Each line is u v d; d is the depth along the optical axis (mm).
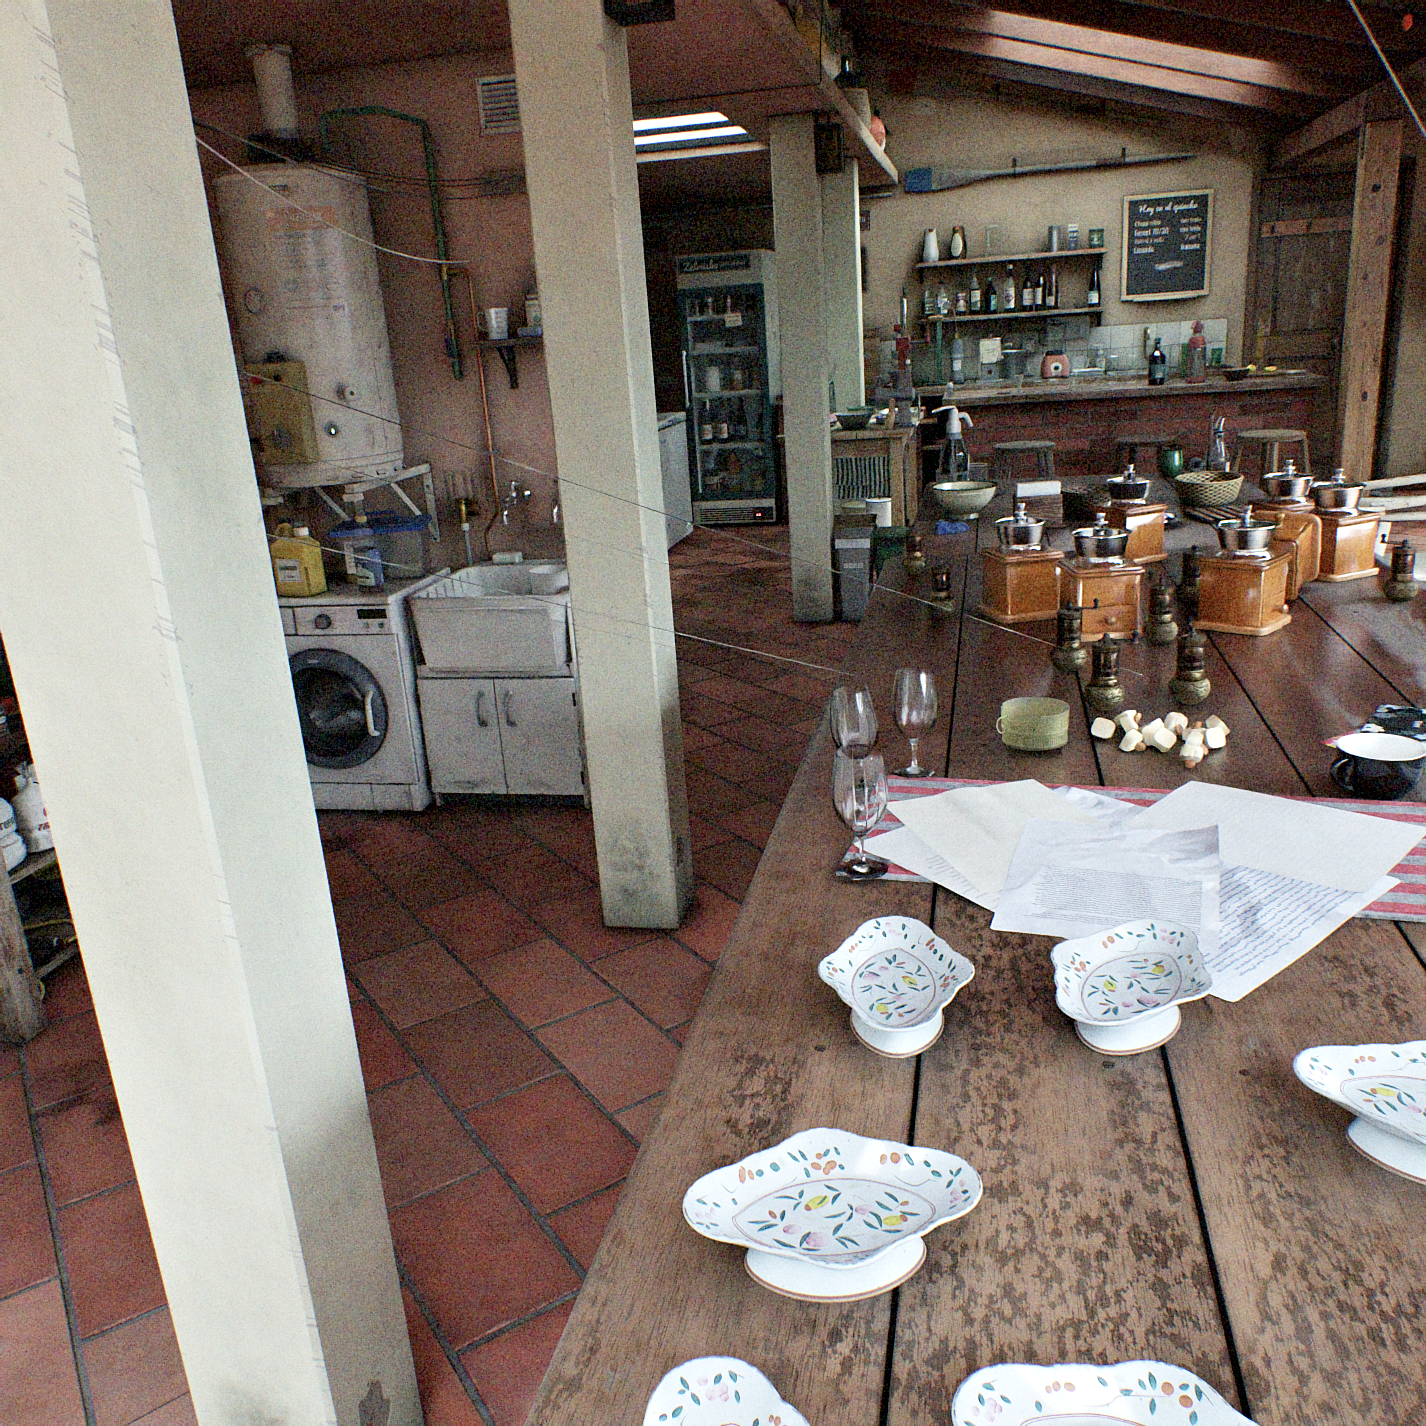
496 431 4078
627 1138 2236
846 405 7221
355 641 3699
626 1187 920
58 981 2965
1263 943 1189
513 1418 1673
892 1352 790
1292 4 5192
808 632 5741
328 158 3566
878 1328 772
